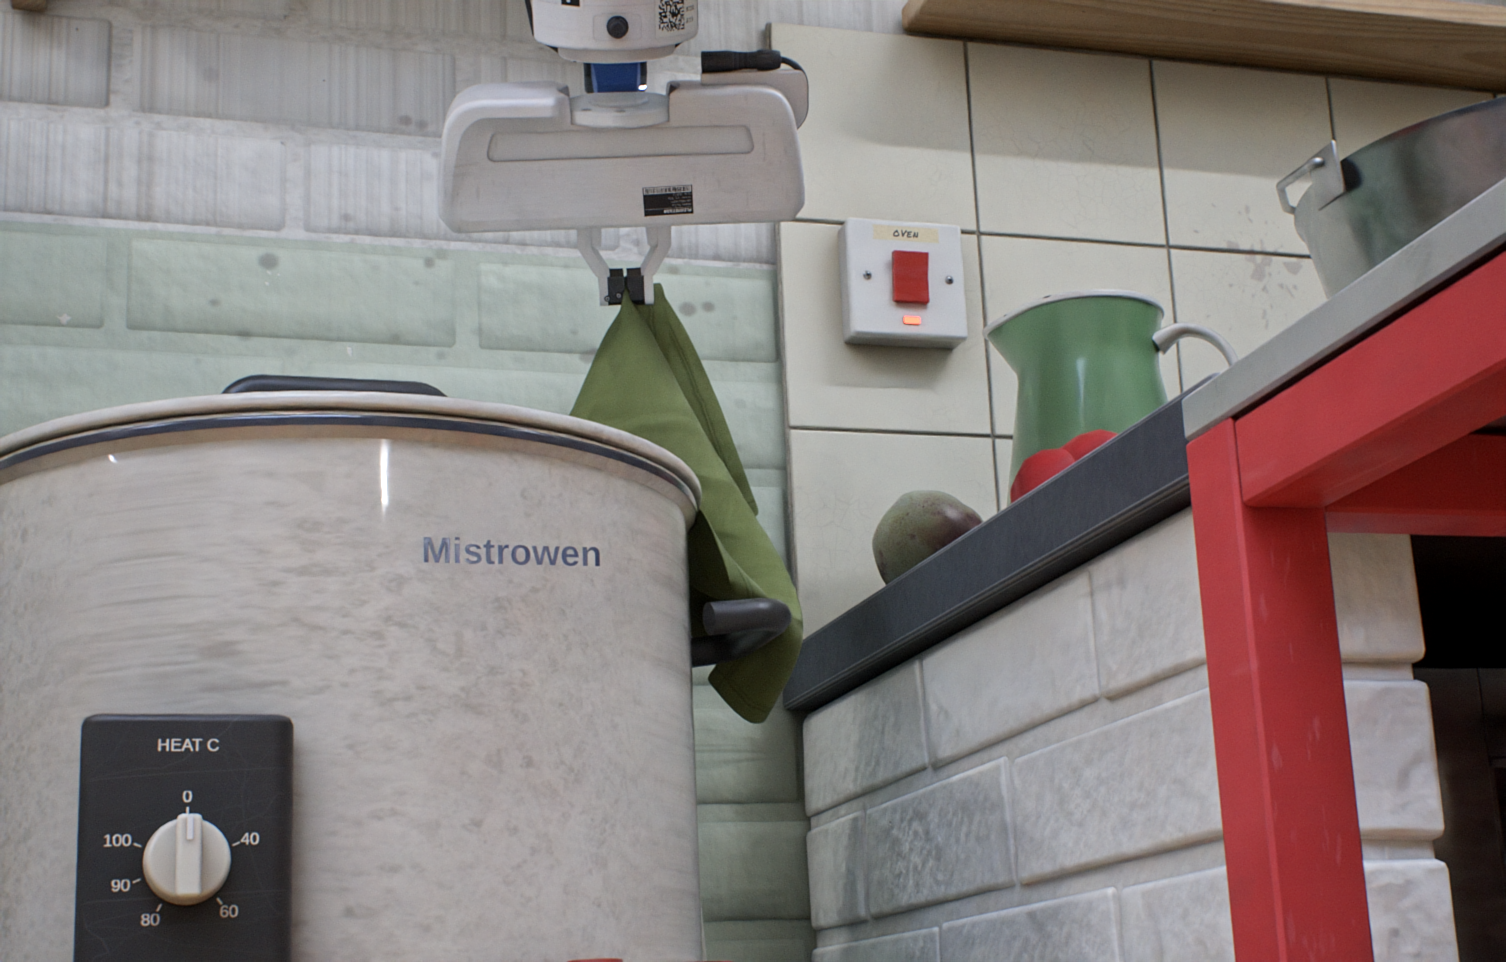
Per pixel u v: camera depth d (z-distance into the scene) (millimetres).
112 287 1379
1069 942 1019
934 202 1550
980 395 1522
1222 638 708
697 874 1003
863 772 1306
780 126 1163
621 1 1106
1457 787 998
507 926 871
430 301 1435
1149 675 949
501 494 915
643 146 1163
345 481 889
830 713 1370
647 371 1185
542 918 882
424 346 1428
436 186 1455
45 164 1384
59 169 1386
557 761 903
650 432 1179
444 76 1478
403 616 882
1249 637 691
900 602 1219
